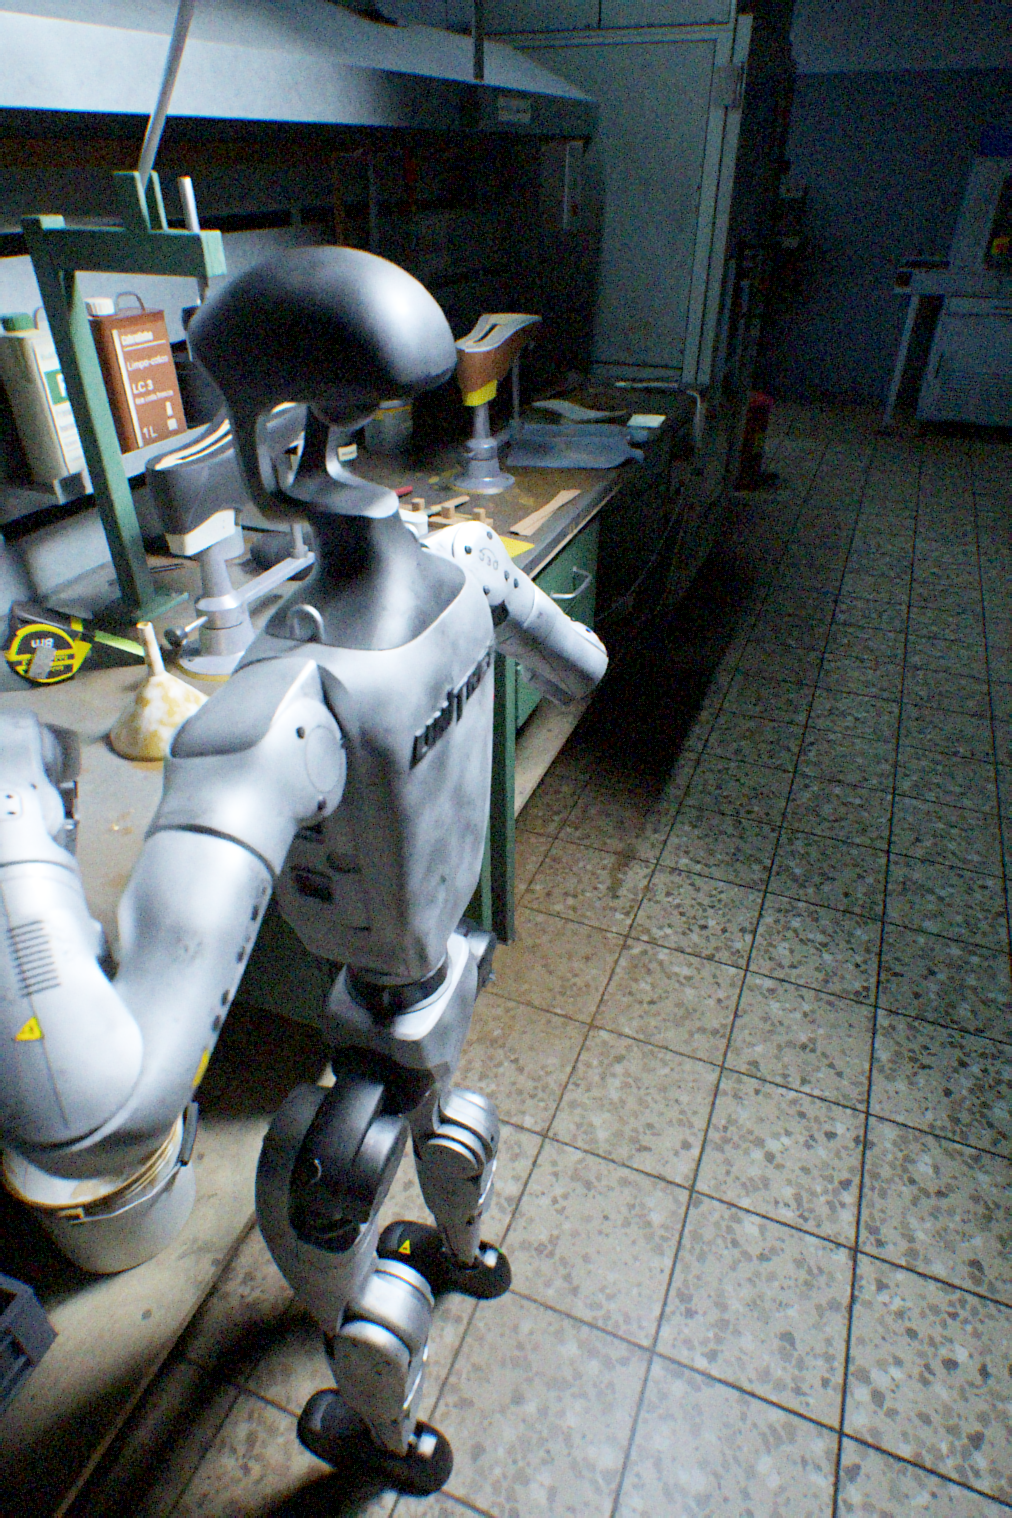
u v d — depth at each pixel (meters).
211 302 0.465
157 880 0.406
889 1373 1.201
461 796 0.646
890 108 4.987
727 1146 1.476
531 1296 1.282
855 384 5.776
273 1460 1.121
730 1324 1.251
